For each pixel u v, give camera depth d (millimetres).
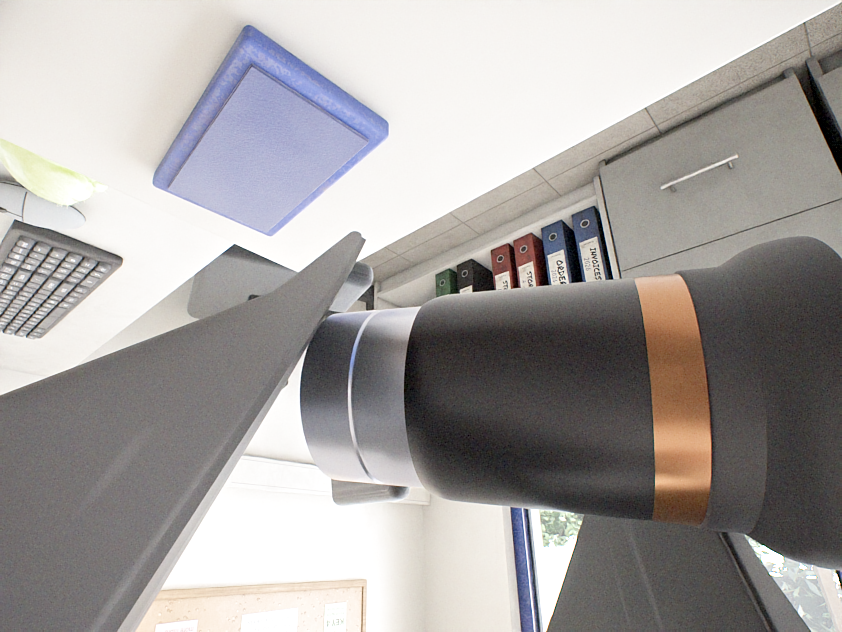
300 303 60
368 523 1904
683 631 67
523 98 218
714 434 52
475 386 64
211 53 202
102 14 188
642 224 1332
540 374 61
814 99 1262
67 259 654
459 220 1814
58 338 998
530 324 65
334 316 88
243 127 222
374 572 1860
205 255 676
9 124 242
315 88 204
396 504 2039
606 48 195
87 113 234
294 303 60
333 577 1724
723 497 54
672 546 74
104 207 580
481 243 1876
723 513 56
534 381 61
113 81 216
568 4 179
